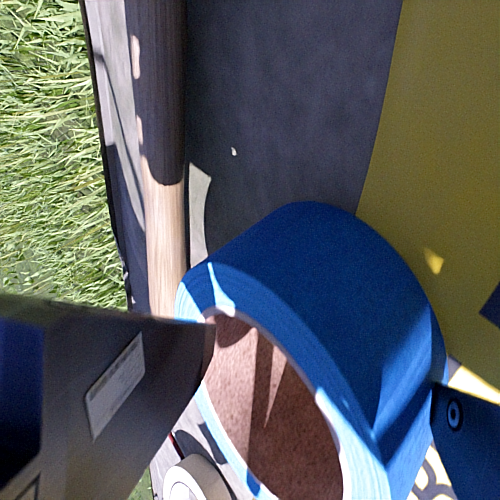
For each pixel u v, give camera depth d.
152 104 0.158
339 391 0.098
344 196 0.137
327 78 0.124
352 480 0.110
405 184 0.117
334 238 0.124
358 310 0.108
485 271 0.109
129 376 0.079
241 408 0.176
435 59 0.098
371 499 0.106
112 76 0.237
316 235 0.124
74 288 1.773
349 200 0.136
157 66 0.148
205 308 0.137
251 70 0.145
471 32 0.091
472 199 0.104
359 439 0.100
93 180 1.064
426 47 0.098
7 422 0.057
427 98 0.103
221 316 0.158
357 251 0.121
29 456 0.057
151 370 0.088
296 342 0.104
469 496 0.095
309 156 0.141
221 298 0.125
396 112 0.110
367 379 0.099
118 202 0.316
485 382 0.122
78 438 0.066
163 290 0.226
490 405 0.090
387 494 0.100
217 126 0.172
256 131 0.156
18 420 0.057
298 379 0.195
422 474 0.160
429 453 0.152
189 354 0.108
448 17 0.093
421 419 0.113
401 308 0.116
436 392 0.119
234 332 0.174
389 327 0.110
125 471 0.084
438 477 0.154
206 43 0.157
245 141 0.163
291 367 0.197
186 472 0.350
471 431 0.096
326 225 0.129
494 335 0.114
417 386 0.112
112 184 0.302
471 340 0.120
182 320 0.108
